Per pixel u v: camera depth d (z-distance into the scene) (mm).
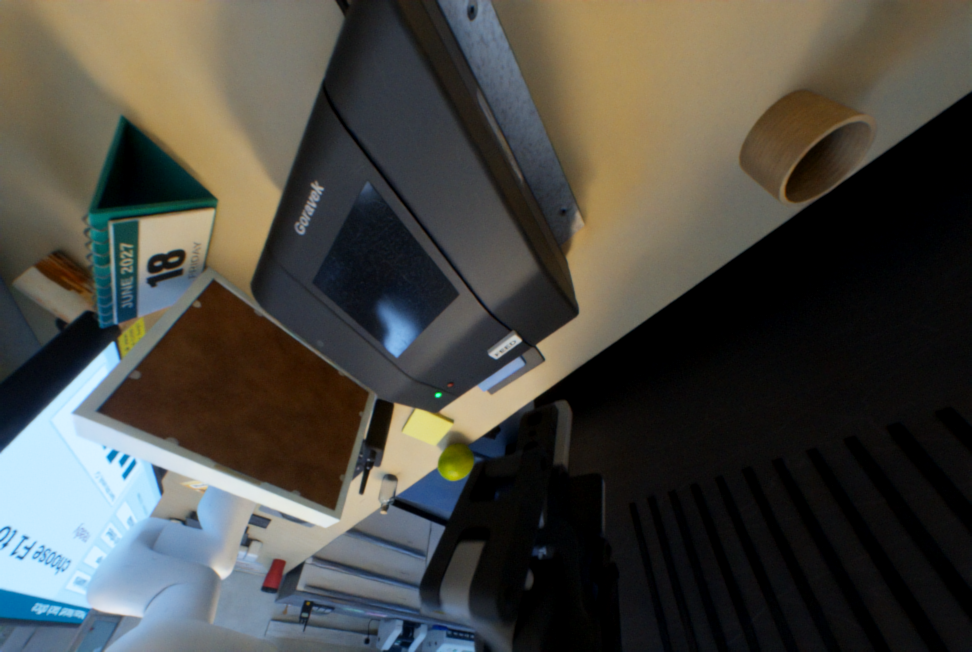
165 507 1092
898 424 216
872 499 215
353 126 158
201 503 587
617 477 379
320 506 374
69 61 237
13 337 449
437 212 185
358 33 136
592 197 275
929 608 184
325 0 204
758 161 226
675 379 363
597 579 133
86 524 443
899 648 187
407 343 263
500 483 101
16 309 436
